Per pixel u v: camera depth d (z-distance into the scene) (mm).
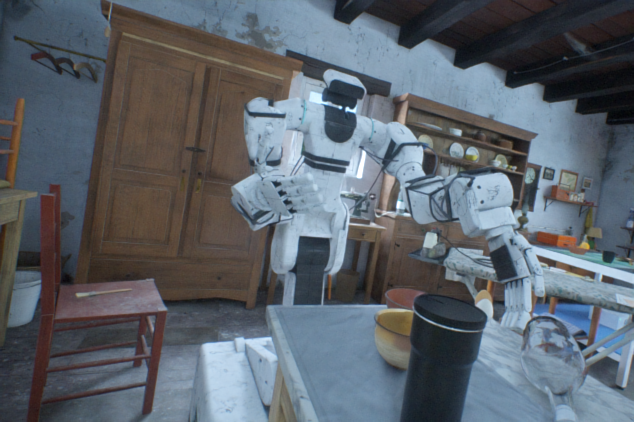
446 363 384
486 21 3114
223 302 2690
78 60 2467
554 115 4562
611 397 600
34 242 2469
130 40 2170
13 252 1678
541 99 4433
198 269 2466
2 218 1540
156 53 2214
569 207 4868
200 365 1277
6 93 2329
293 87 3113
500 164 4189
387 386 518
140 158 2237
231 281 2568
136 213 2259
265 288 3110
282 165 3141
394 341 547
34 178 2434
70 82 2461
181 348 1963
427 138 3728
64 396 1278
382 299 3210
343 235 1165
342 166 1119
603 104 4384
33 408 1220
